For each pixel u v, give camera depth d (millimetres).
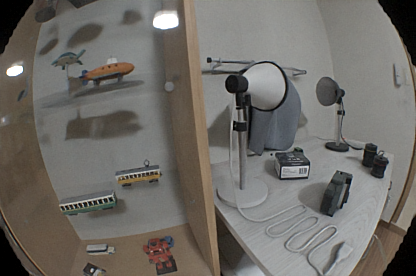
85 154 434
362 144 507
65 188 415
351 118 854
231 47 572
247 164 584
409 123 321
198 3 478
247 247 223
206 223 279
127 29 400
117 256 420
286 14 644
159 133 522
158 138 524
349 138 897
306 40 736
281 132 655
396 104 427
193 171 298
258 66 344
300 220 246
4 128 152
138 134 495
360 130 788
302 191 348
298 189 361
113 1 344
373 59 518
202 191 258
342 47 744
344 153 520
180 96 296
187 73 219
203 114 225
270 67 332
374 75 560
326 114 935
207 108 589
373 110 645
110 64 264
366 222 165
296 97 600
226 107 617
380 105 576
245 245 229
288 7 641
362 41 544
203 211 282
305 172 397
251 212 312
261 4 576
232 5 528
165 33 382
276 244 212
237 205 322
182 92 273
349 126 884
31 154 294
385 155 376
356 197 249
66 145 399
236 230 266
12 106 188
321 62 827
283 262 171
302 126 829
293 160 416
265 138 570
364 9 343
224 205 353
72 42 330
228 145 655
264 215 294
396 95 409
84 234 464
